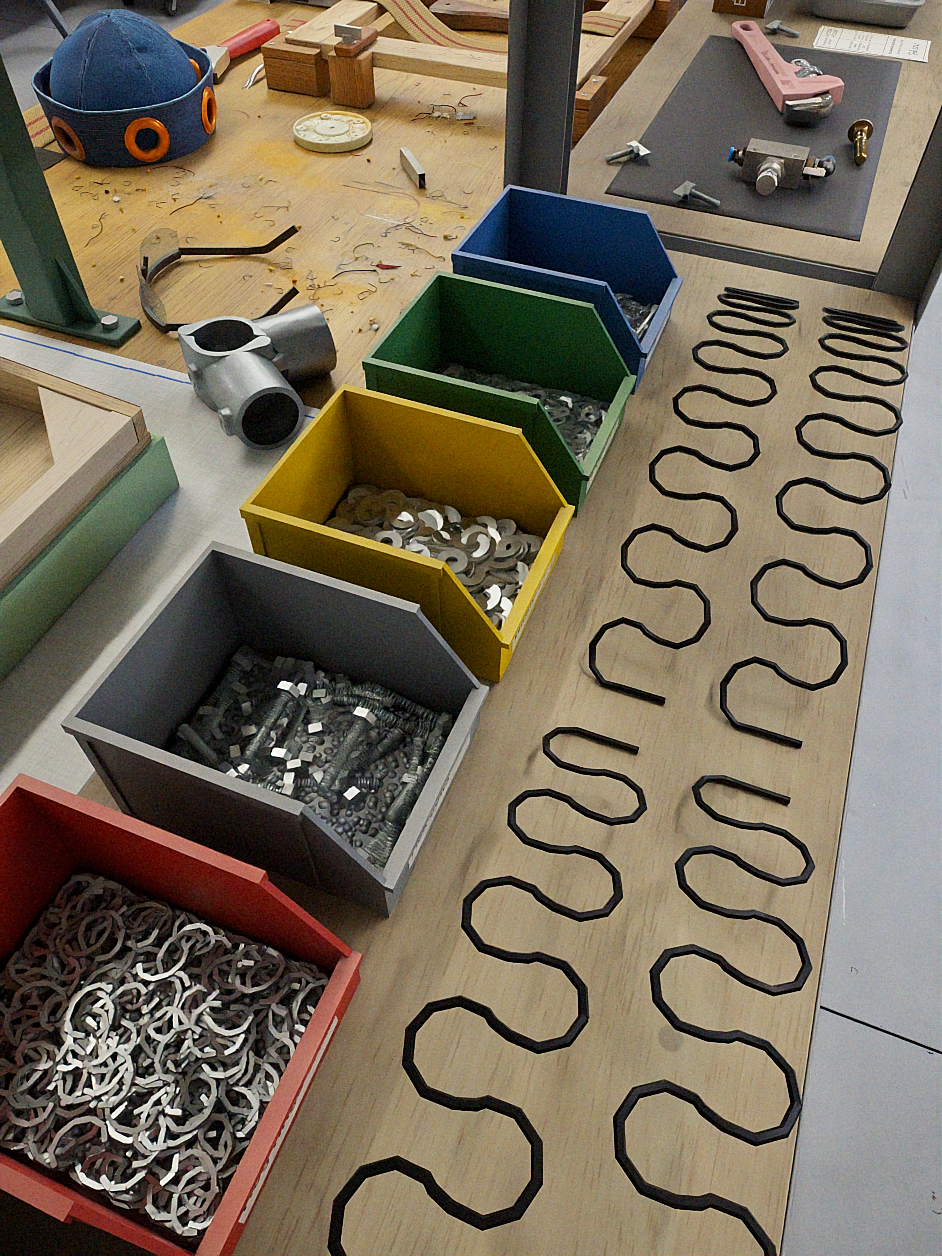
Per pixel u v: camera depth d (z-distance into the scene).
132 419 0.631
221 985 0.339
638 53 1.342
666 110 0.919
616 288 0.664
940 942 1.347
